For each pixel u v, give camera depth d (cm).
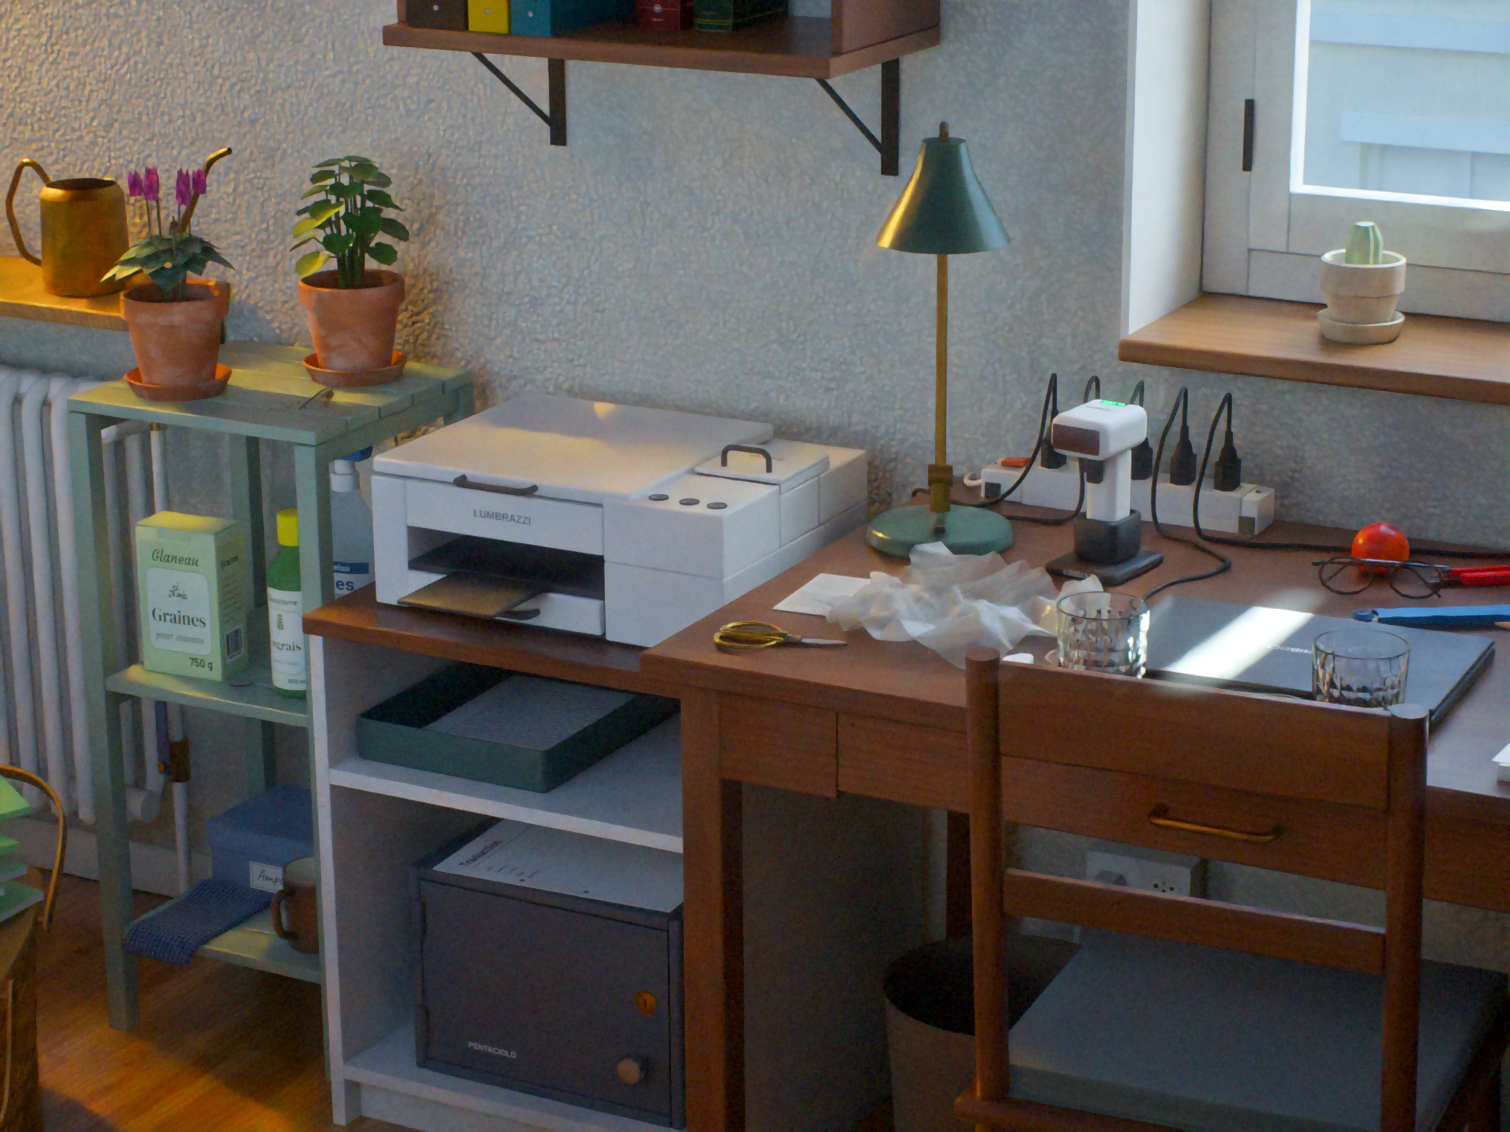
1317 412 354.1
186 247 381.8
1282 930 275.3
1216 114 373.9
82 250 408.1
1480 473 347.4
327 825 373.6
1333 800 268.8
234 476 416.7
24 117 426.6
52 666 429.1
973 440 374.5
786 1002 362.3
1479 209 361.3
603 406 384.8
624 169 386.5
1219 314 370.4
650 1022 363.9
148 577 394.0
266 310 416.6
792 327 381.6
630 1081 363.3
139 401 384.5
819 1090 373.1
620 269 390.4
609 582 353.6
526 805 360.5
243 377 395.1
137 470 424.5
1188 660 305.8
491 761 365.6
